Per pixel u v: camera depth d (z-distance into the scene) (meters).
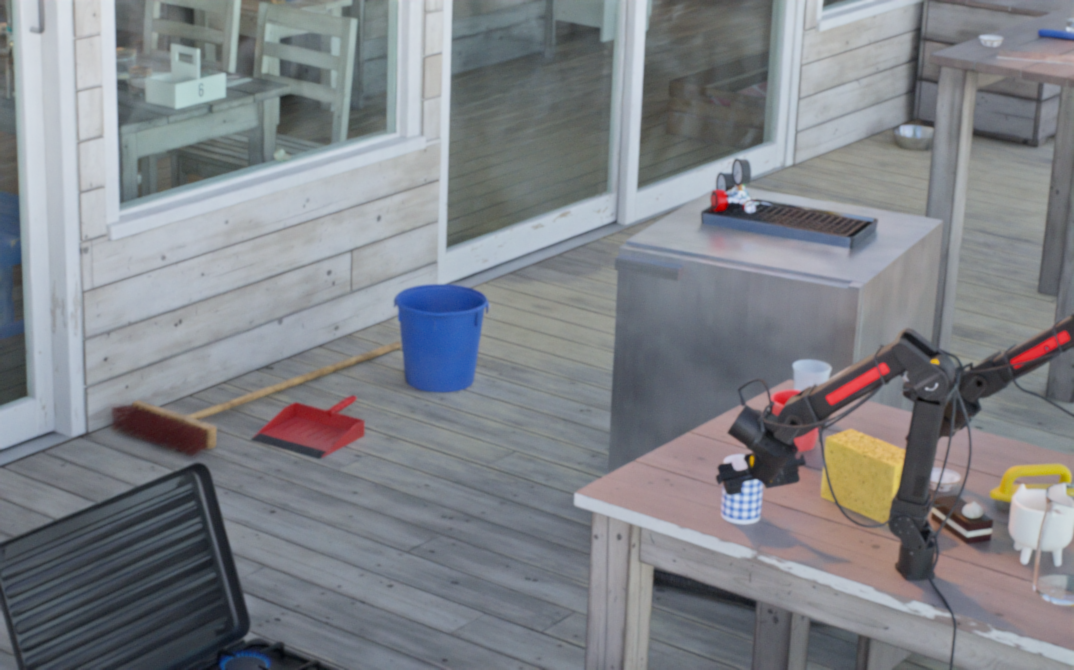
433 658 5.259
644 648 4.398
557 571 5.723
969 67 6.875
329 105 10.125
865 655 5.159
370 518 5.988
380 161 7.259
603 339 7.388
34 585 4.704
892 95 10.148
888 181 9.351
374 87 10.317
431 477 6.262
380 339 7.311
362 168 7.211
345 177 7.152
